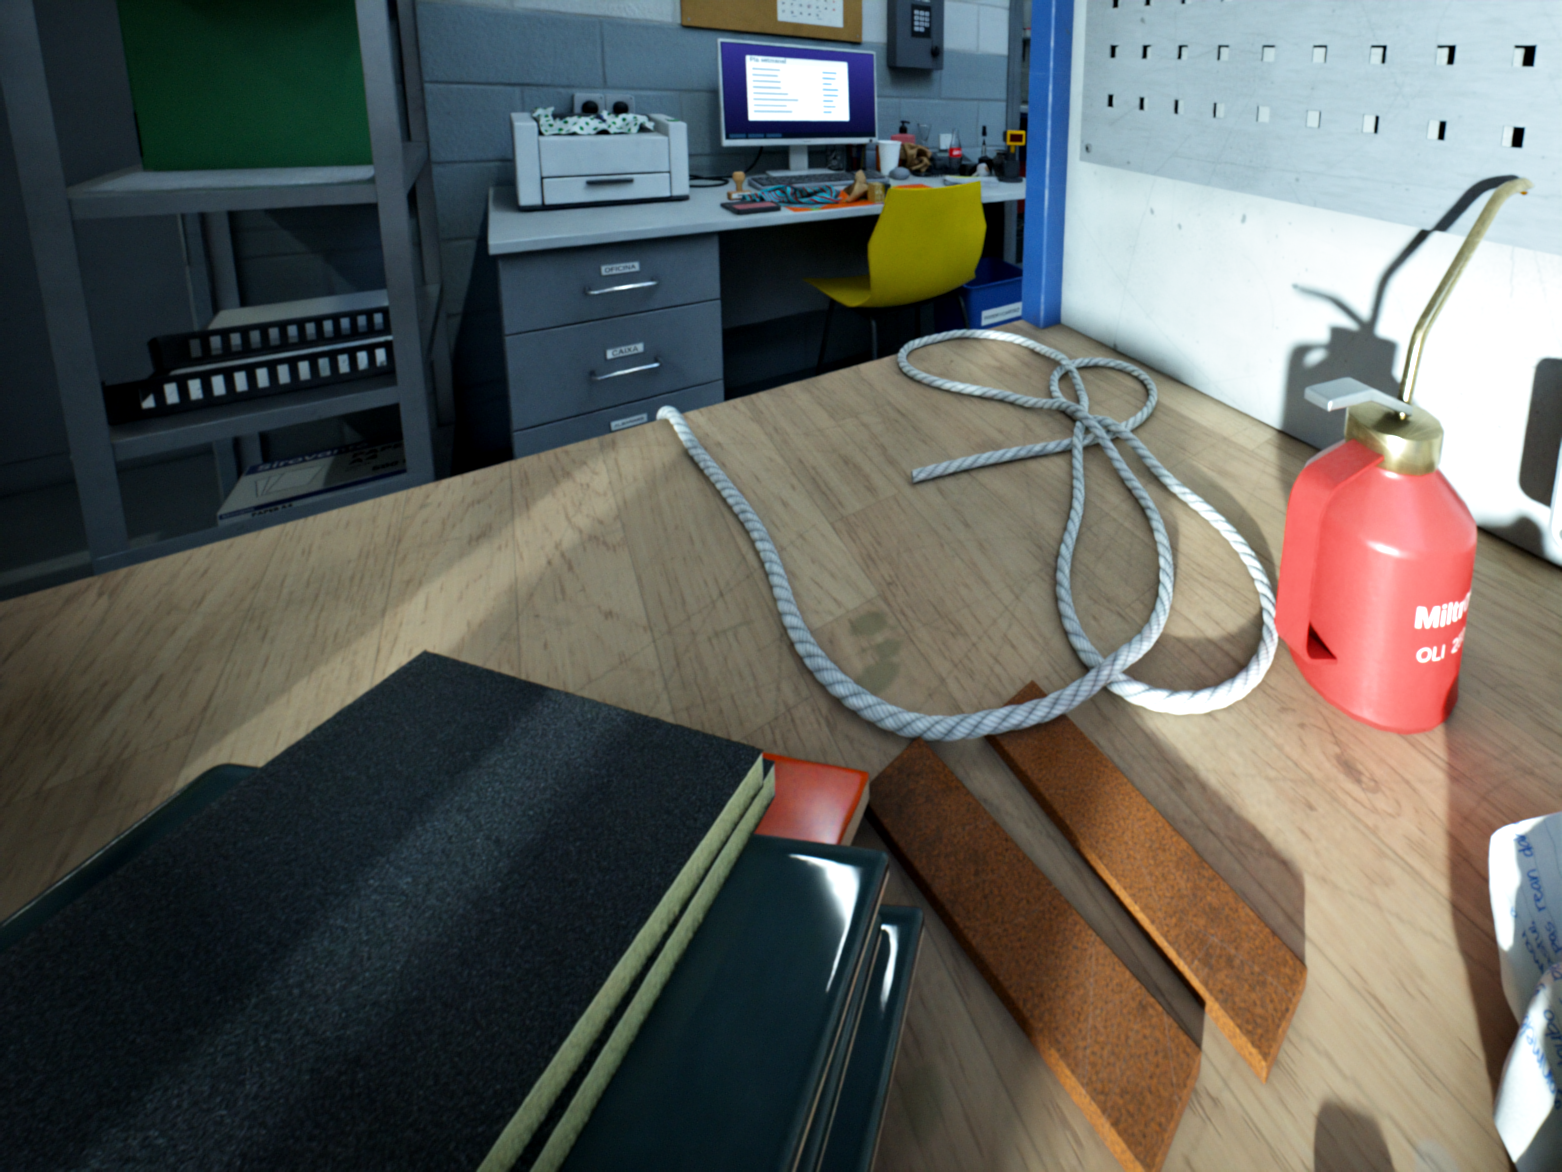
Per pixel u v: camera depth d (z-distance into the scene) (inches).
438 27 67.03
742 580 11.89
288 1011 4.69
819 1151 4.99
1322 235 17.00
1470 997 6.94
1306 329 17.51
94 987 4.75
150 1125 4.18
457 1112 4.30
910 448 16.39
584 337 56.89
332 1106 4.30
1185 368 20.77
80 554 56.70
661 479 14.58
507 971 4.96
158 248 67.13
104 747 8.49
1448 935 7.45
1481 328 14.34
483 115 70.32
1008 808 8.45
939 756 9.04
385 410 67.98
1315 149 16.07
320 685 9.48
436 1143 4.18
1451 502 10.04
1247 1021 6.47
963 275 81.18
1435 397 15.15
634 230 57.52
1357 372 16.52
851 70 92.35
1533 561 13.73
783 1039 5.23
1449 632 9.72
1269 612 11.58
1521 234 12.92
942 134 111.20
